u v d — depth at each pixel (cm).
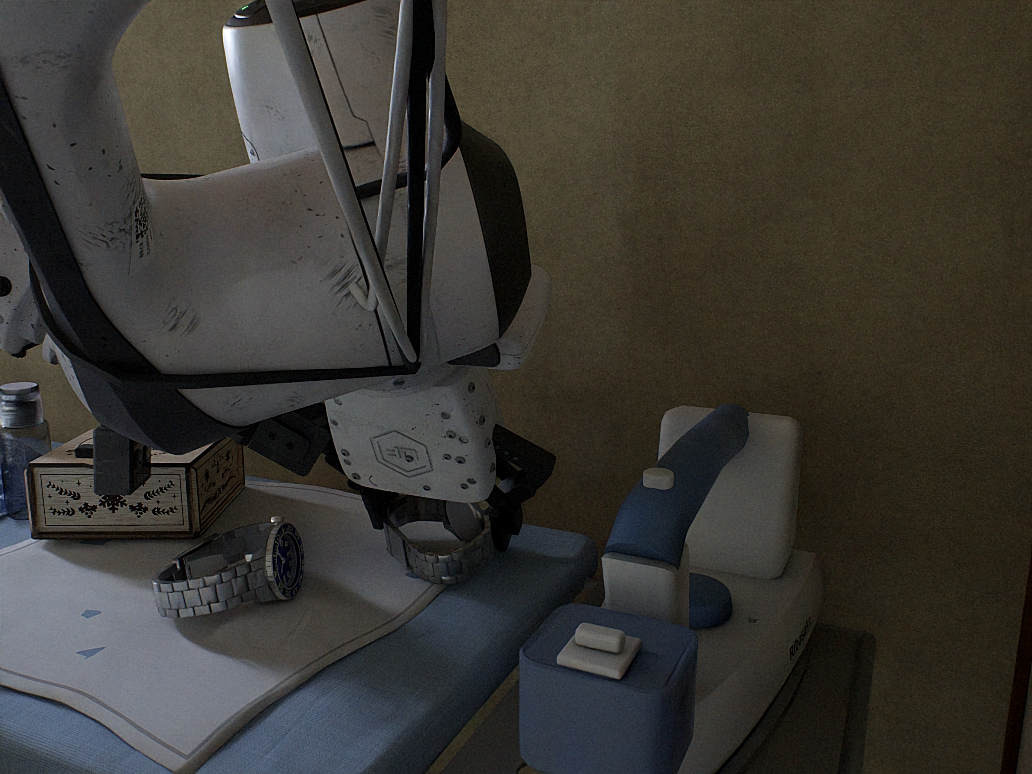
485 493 52.0
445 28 19.1
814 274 58.3
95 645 46.7
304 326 29.9
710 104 58.9
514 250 32.3
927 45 52.9
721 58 58.0
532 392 69.1
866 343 57.8
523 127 64.9
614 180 62.8
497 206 31.5
